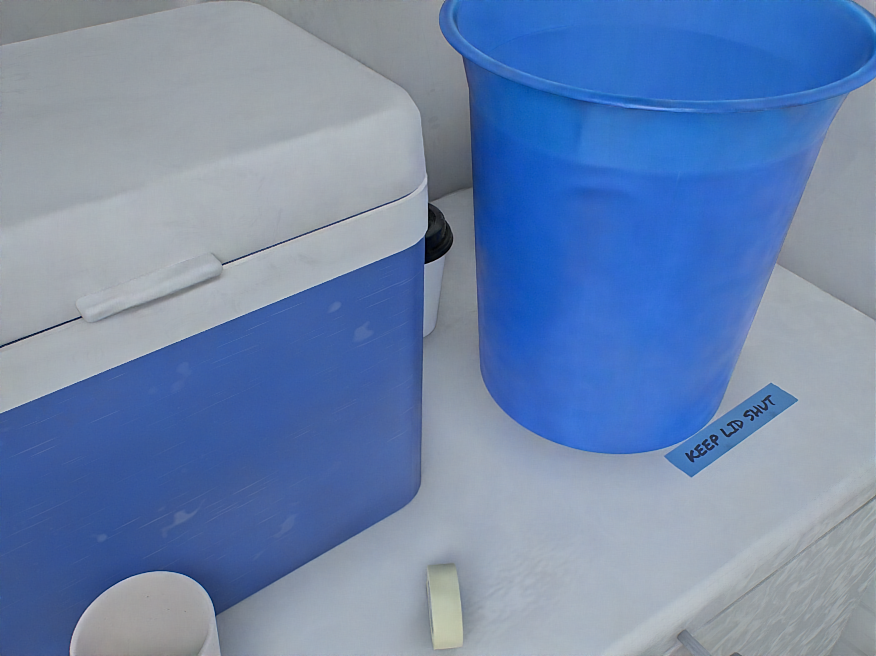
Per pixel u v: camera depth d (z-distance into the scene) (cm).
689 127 48.7
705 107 46.5
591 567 61.9
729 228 55.2
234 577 57.5
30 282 37.0
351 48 95.5
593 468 69.4
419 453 64.6
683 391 66.3
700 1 69.3
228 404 48.2
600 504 66.5
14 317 37.3
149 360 43.0
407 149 46.3
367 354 53.2
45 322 38.3
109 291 39.1
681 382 65.3
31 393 39.7
